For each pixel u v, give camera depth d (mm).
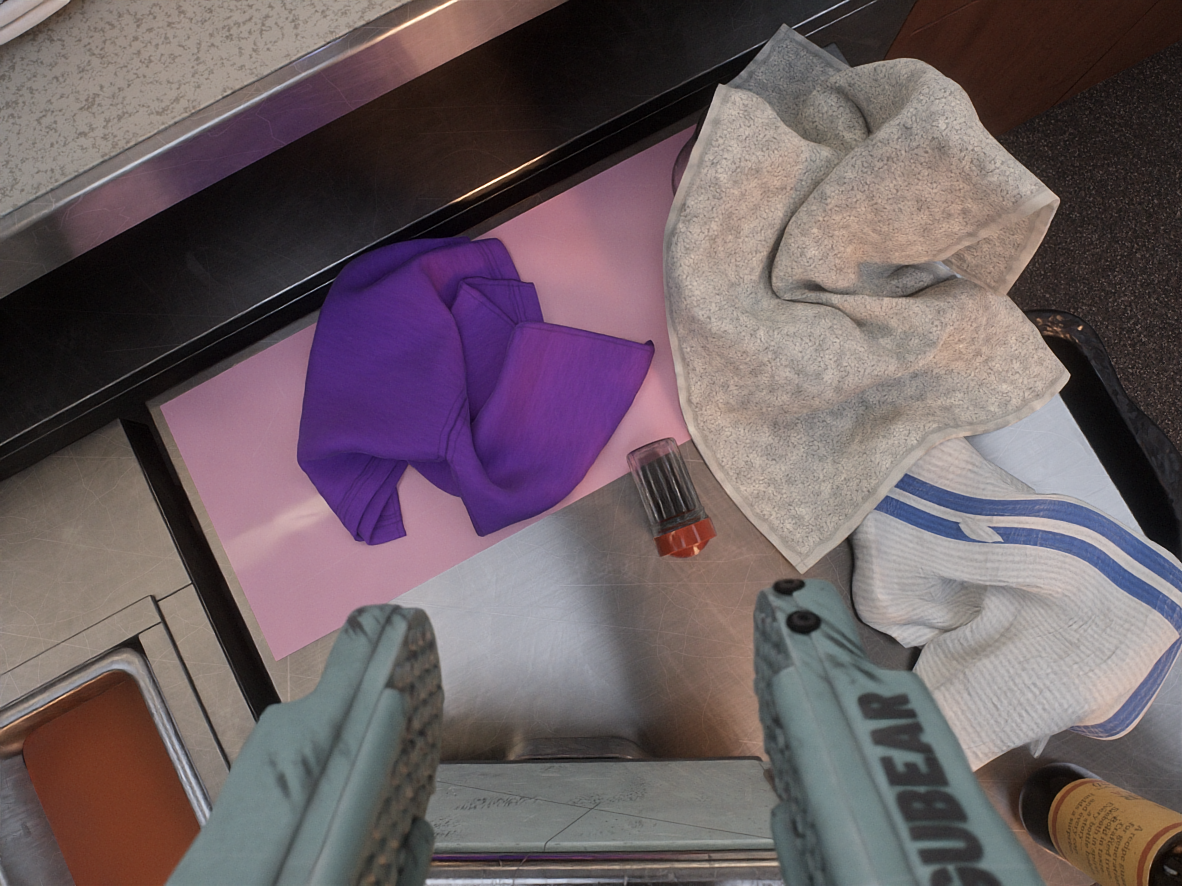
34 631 577
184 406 593
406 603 571
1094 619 507
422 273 560
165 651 568
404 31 407
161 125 400
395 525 572
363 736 89
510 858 324
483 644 565
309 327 598
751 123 481
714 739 551
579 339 569
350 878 74
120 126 400
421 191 612
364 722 91
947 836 69
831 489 555
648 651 560
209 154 418
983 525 528
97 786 607
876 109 492
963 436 573
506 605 568
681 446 579
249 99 400
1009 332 553
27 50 409
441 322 565
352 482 567
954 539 541
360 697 96
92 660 569
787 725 89
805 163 489
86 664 566
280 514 580
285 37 404
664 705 555
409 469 581
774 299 551
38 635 577
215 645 571
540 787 419
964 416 556
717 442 574
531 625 566
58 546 585
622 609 565
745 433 575
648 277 594
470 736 557
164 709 560
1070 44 1105
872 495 535
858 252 529
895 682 90
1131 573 511
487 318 577
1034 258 1486
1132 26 1180
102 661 566
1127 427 945
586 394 566
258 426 589
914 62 442
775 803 383
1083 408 1009
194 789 551
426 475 565
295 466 584
